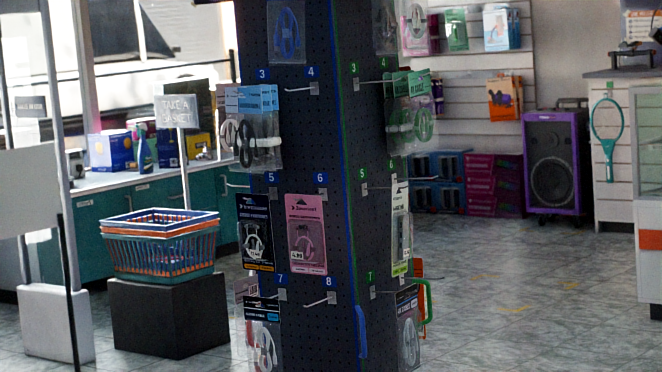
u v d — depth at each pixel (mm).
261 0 2704
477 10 7578
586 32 7150
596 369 4444
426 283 2920
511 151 7545
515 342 4866
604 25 7070
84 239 6215
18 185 1864
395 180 2832
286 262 2785
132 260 5108
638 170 4922
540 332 4977
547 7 7287
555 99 7353
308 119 2690
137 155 6591
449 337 5013
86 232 6223
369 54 2734
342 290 2717
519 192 7405
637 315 5109
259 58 2732
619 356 4574
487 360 4660
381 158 2782
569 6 7193
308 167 2711
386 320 2808
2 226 1845
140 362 5022
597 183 6787
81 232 6200
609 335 4855
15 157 1859
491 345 4852
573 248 6497
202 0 7647
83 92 6997
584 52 7179
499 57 7535
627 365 4460
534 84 7423
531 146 7058
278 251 2792
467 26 7647
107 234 5150
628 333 4861
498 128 7622
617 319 5073
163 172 6607
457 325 5184
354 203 2687
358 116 2698
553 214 7257
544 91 7392
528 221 7345
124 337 5195
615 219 6752
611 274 5855
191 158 7055
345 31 2649
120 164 6831
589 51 7157
